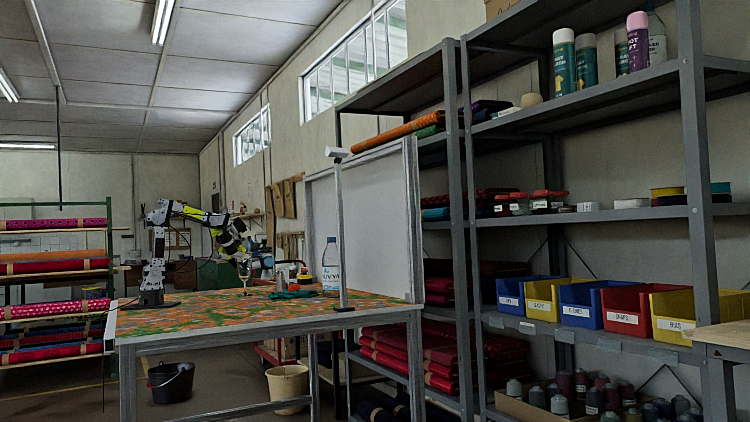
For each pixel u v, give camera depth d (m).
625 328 1.559
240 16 4.520
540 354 2.450
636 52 1.507
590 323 1.663
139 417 3.604
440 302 2.267
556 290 1.800
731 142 1.683
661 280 1.904
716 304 1.287
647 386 1.968
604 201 2.110
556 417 1.758
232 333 1.738
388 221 2.281
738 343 1.093
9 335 5.191
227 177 8.867
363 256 2.530
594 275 2.134
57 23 4.542
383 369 2.718
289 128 5.756
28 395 4.304
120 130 8.863
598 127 2.094
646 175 1.945
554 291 1.797
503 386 2.331
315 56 4.976
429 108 3.236
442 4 3.083
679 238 1.840
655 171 1.913
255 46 5.258
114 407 3.856
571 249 2.267
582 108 1.849
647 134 1.937
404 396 3.133
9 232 4.434
